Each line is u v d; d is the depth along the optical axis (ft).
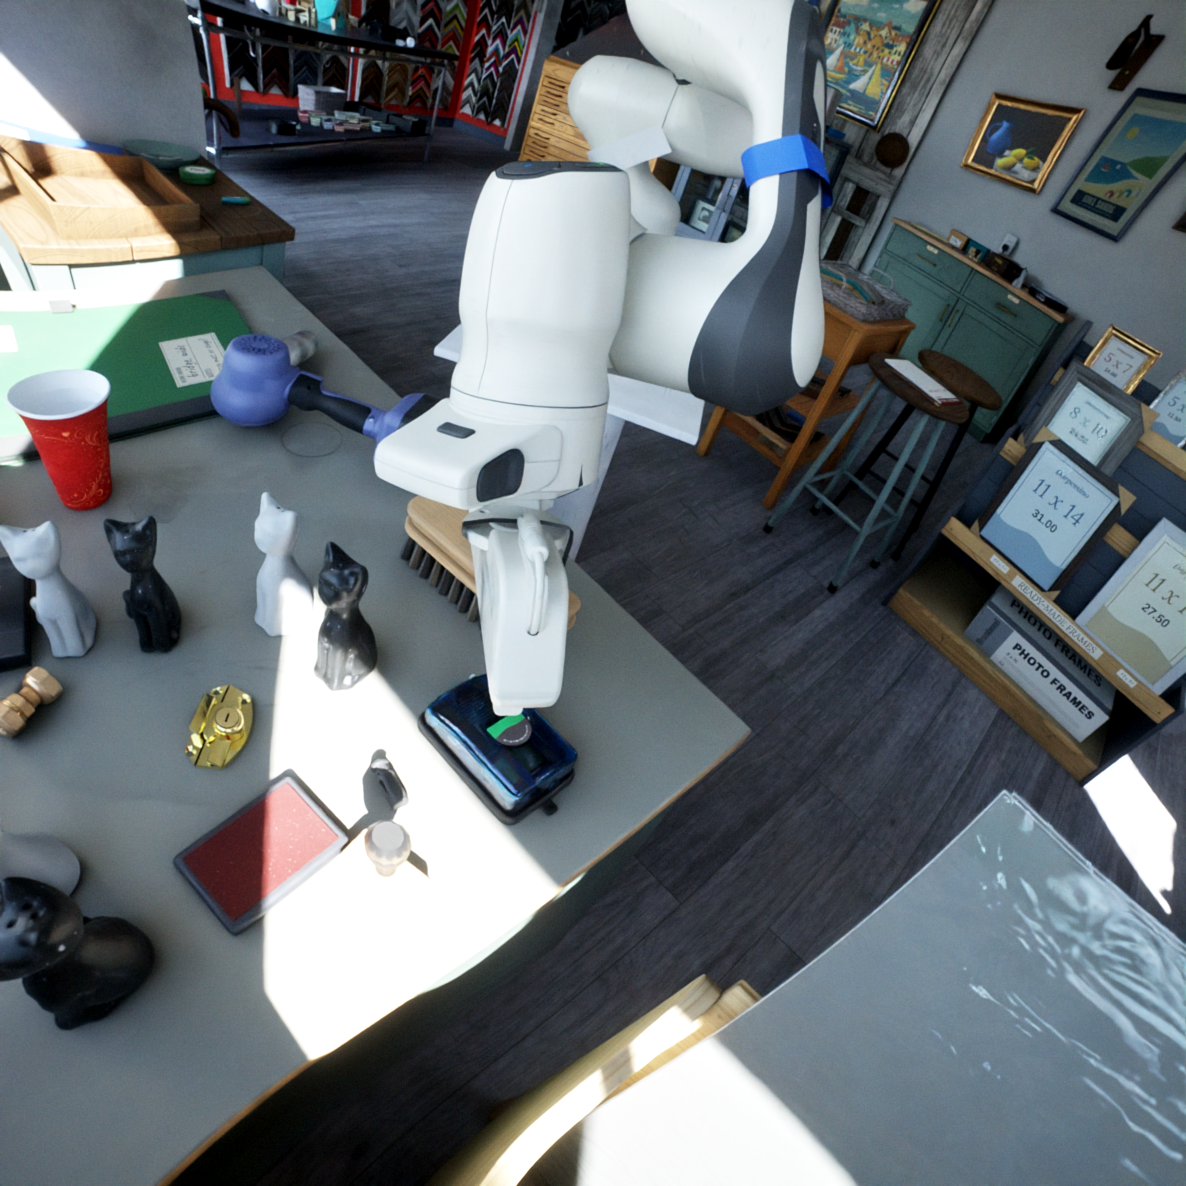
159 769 1.302
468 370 1.148
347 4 14.970
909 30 10.394
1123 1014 0.929
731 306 1.131
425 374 7.525
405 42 12.666
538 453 1.143
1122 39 8.968
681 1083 1.352
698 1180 1.330
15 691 1.292
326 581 1.404
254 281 2.976
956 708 6.102
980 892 1.051
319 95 13.095
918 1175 1.090
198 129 3.865
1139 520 5.455
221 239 3.013
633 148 2.340
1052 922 0.983
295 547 1.877
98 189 3.003
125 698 1.383
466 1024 3.184
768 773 4.975
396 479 1.099
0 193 2.692
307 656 1.641
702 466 7.743
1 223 2.567
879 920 1.144
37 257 2.478
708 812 4.599
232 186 3.583
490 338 1.101
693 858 4.312
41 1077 0.903
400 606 1.845
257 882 1.182
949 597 6.893
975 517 6.287
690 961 3.786
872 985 1.145
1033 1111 0.994
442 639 1.809
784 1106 1.227
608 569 6.060
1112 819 5.616
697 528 6.868
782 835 4.614
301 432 2.243
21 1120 0.875
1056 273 10.484
